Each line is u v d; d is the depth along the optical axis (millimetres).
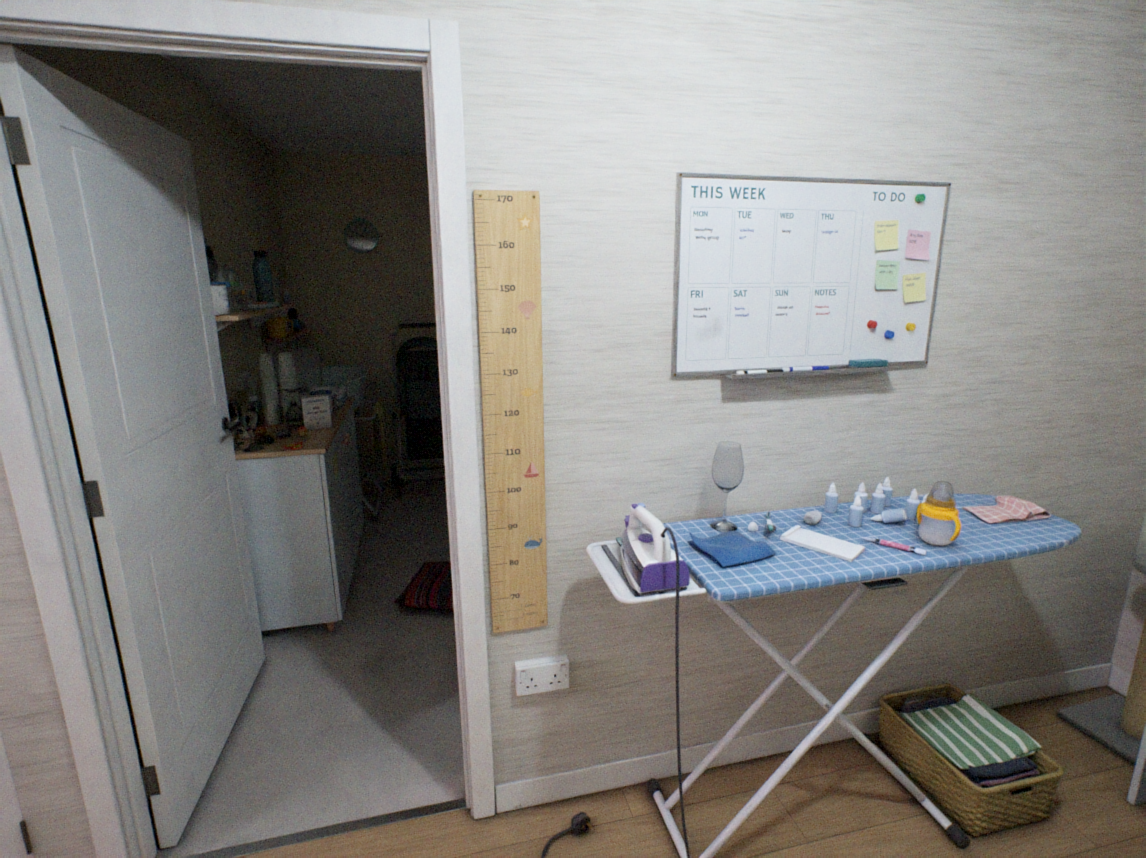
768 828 1672
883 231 1584
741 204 1477
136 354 1564
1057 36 1585
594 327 1473
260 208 3494
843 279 1591
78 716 1383
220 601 2020
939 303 1692
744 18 1386
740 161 1462
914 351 1697
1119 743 1941
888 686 1991
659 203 1440
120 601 1458
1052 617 2100
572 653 1672
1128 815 1712
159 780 1584
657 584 1250
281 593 2502
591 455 1548
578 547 1600
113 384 1456
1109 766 1879
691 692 1802
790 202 1506
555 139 1351
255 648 2331
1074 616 2125
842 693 1949
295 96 2733
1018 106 1606
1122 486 2032
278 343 3449
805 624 1845
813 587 1292
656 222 1449
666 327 1516
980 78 1561
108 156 1493
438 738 2014
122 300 1510
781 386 1633
